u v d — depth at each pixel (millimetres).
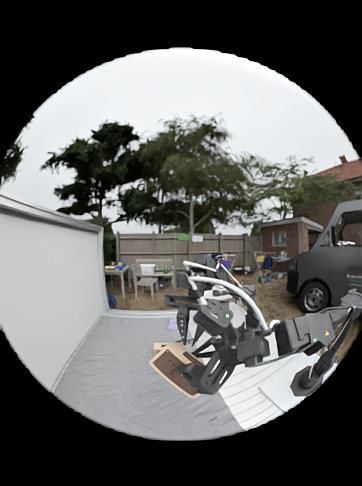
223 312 154
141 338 608
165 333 686
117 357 399
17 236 141
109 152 5805
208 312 145
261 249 5809
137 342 563
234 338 133
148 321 821
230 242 5433
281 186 4403
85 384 135
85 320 552
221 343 141
